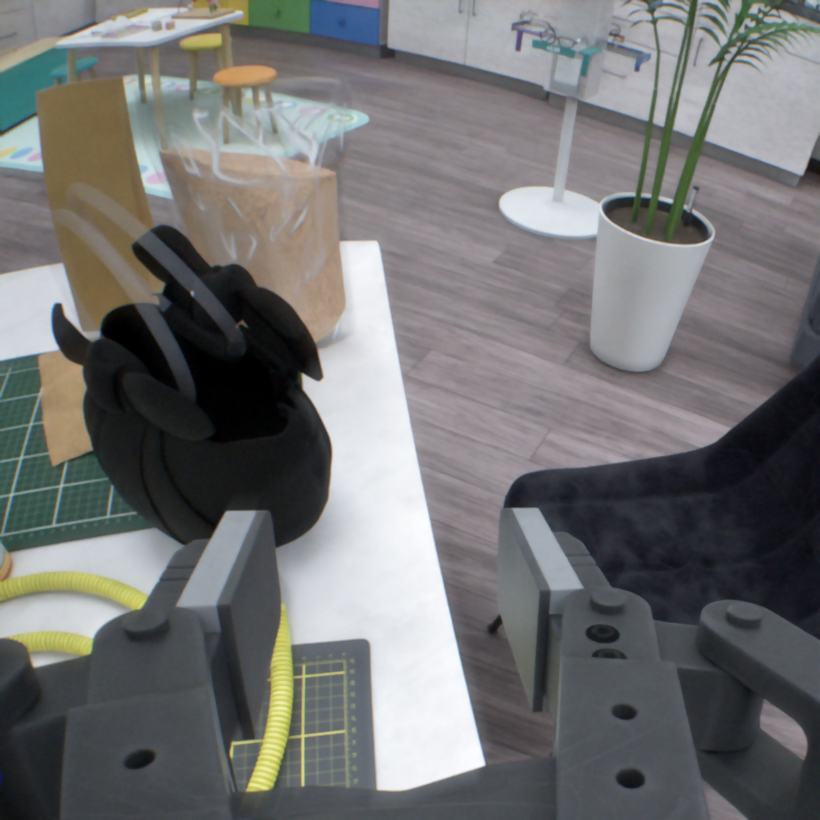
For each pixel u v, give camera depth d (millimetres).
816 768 79
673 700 64
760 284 2708
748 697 92
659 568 1035
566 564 103
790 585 1033
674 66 3257
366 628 520
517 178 2827
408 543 581
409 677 505
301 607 516
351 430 647
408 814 54
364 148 2715
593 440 1846
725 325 2420
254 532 97
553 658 95
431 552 581
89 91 470
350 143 2723
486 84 3634
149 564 501
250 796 53
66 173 517
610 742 57
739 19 1321
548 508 1029
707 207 3108
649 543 1051
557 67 2171
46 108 459
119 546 503
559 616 96
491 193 2673
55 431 541
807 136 3363
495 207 2597
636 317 1910
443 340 1966
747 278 2714
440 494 1593
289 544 549
